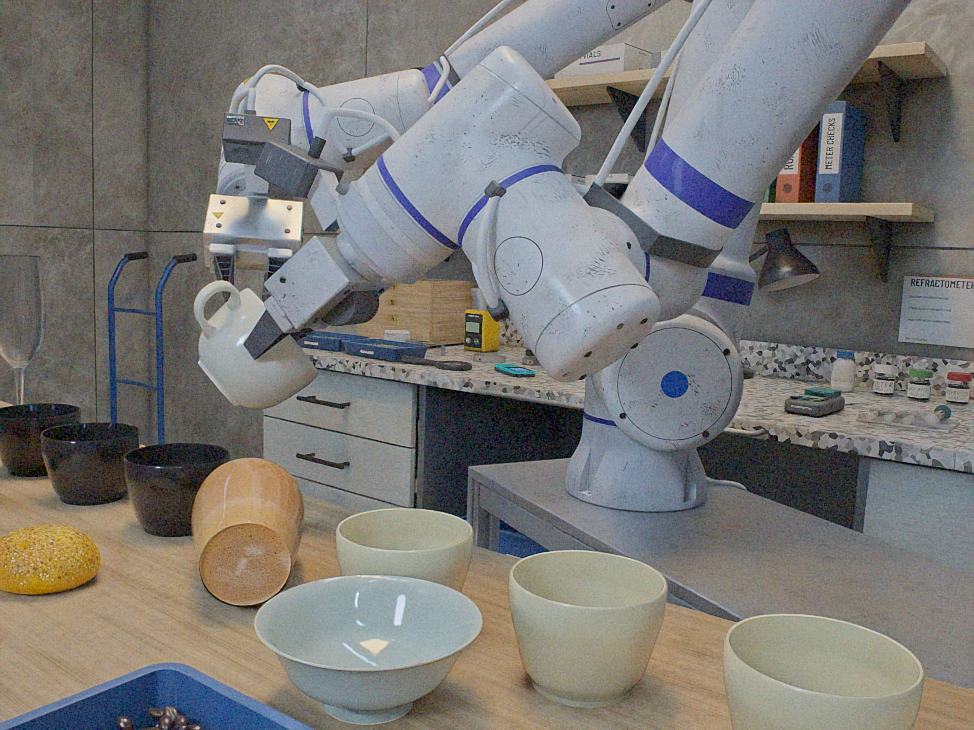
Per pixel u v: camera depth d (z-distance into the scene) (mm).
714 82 678
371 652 471
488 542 1345
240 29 3257
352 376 2115
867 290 1947
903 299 1893
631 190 735
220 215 895
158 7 3585
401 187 672
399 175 673
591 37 1100
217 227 883
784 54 640
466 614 457
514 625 461
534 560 498
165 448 740
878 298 1934
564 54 1104
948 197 1828
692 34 962
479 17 2560
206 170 3455
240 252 892
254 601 549
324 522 742
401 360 2099
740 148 673
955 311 1830
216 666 478
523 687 468
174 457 744
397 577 496
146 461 728
